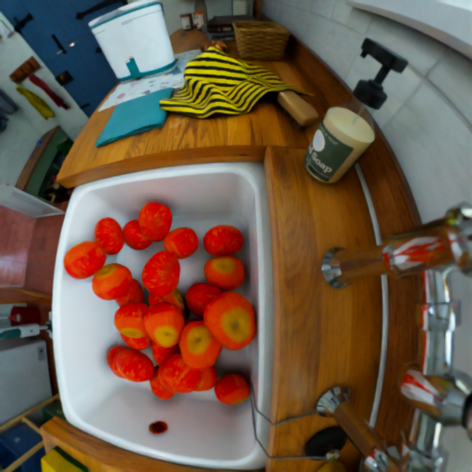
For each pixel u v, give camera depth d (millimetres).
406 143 112
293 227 186
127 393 272
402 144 118
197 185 295
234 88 241
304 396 134
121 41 193
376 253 99
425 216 105
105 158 230
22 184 856
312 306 162
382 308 155
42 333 923
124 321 262
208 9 491
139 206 363
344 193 196
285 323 159
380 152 148
